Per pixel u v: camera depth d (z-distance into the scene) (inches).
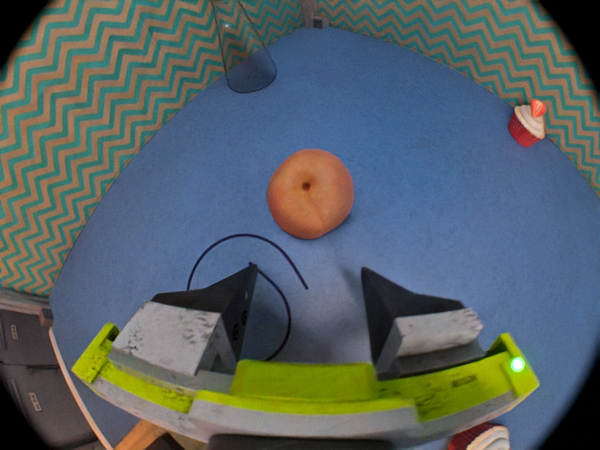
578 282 5.37
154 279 9.52
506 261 7.16
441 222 8.37
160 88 11.48
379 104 11.07
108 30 6.09
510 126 9.06
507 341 2.29
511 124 8.91
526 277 6.63
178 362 2.21
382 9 11.21
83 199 11.01
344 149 10.29
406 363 2.51
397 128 10.32
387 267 8.18
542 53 4.90
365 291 4.76
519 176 8.27
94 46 6.11
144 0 6.26
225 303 3.42
